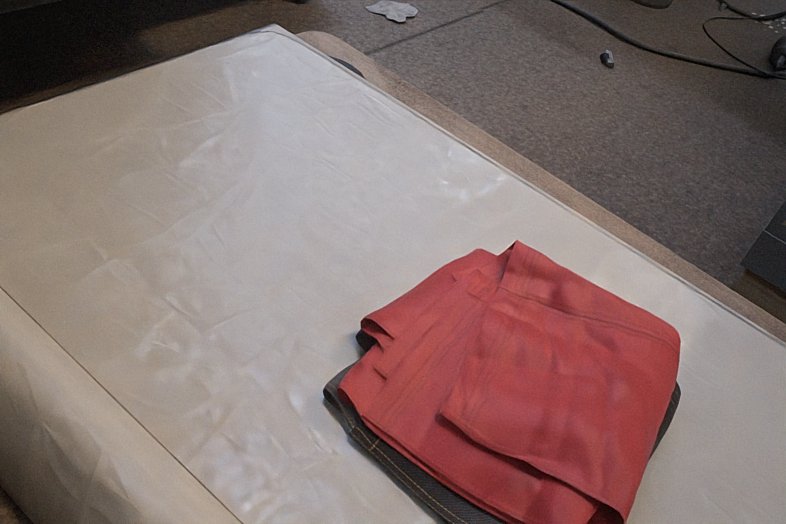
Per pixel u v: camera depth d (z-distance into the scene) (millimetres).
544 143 999
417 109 723
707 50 1328
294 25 1091
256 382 461
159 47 977
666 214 938
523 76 1121
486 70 1111
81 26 975
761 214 982
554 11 1315
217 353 470
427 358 466
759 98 1231
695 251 895
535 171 688
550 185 677
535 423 435
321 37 785
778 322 604
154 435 422
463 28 1195
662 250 641
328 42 781
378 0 1205
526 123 1026
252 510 402
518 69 1133
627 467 411
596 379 454
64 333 458
